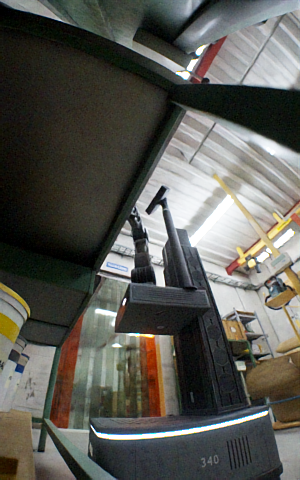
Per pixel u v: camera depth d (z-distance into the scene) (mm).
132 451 281
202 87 226
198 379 569
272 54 1993
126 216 652
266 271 5066
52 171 533
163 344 2825
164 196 1147
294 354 1050
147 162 473
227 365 548
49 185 564
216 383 502
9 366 531
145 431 314
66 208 625
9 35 293
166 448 293
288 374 942
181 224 4248
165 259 1144
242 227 4329
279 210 3975
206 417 401
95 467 202
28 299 744
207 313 692
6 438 223
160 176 3451
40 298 734
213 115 180
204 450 294
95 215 647
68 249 762
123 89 396
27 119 430
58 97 401
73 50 333
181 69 507
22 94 387
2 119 422
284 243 4755
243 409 429
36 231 693
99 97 406
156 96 407
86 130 459
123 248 4046
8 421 405
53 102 408
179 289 667
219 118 168
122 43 783
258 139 128
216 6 181
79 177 550
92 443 378
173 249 851
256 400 2373
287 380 921
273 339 3963
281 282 1604
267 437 314
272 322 4360
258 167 3283
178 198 3779
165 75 374
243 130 137
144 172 491
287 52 1903
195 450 293
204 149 3093
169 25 367
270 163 3197
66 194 588
